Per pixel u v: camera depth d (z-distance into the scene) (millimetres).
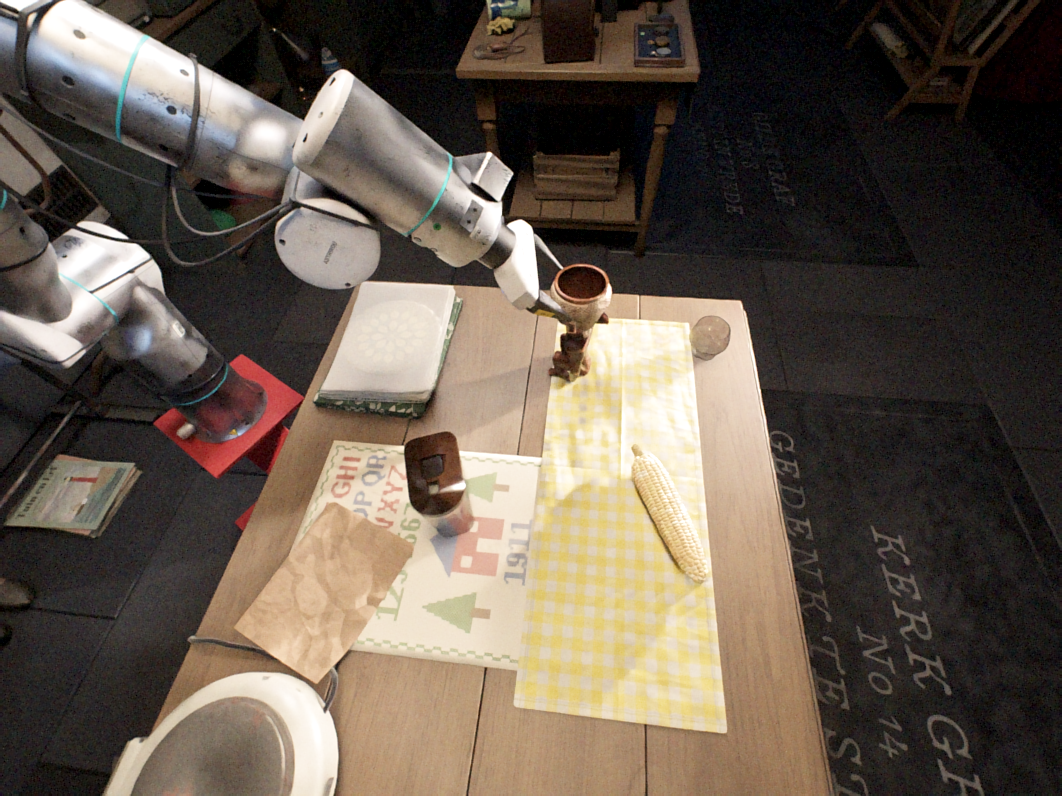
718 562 620
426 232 489
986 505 1417
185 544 1426
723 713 528
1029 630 1229
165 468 1572
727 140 2592
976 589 1288
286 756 461
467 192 484
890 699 1156
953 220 2156
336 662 570
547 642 573
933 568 1322
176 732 471
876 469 1492
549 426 743
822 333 1809
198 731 471
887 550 1353
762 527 644
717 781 497
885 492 1449
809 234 2133
